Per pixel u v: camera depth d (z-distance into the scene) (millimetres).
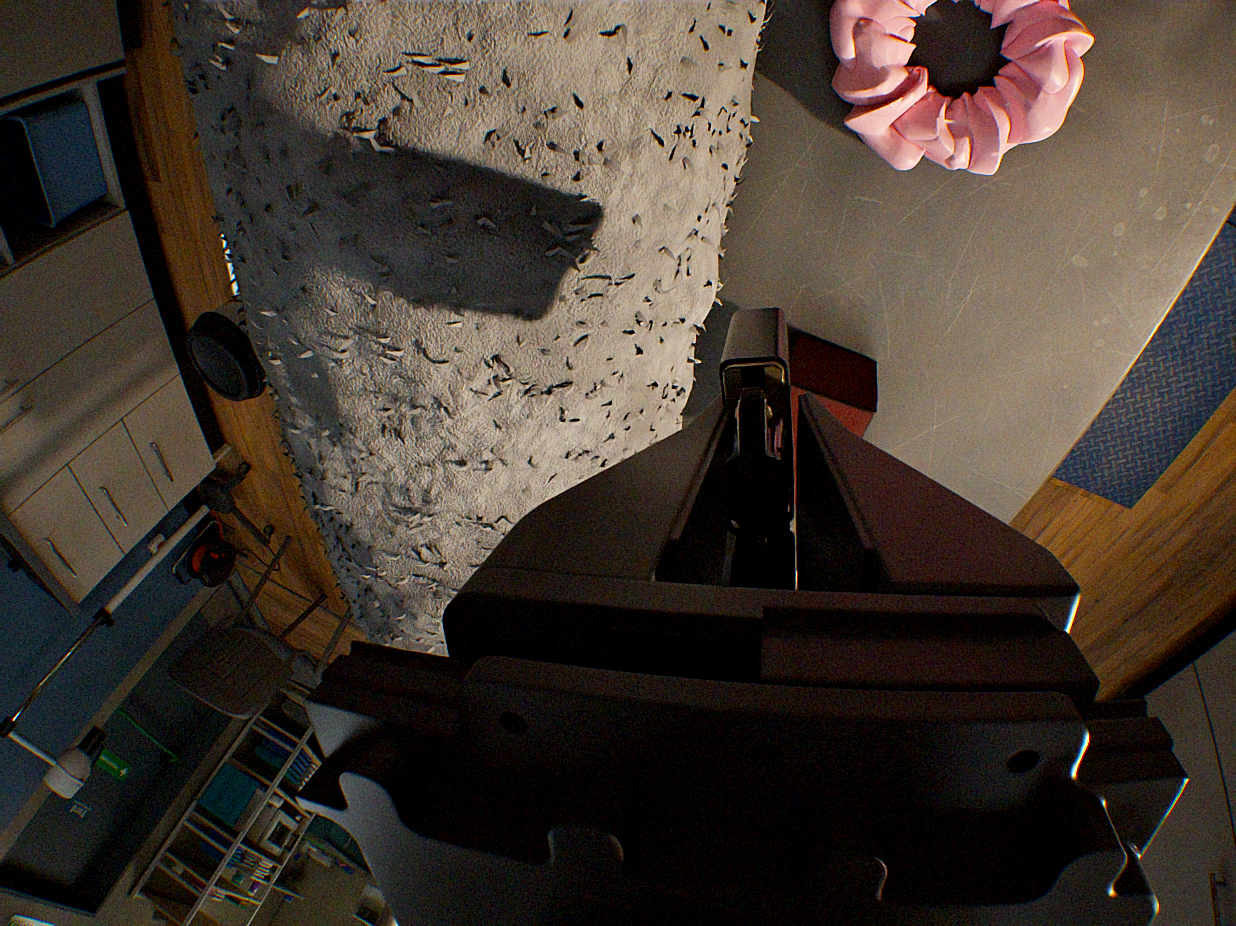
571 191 142
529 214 143
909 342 304
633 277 169
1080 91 199
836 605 52
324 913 4539
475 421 185
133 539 1778
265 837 3323
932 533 63
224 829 3339
